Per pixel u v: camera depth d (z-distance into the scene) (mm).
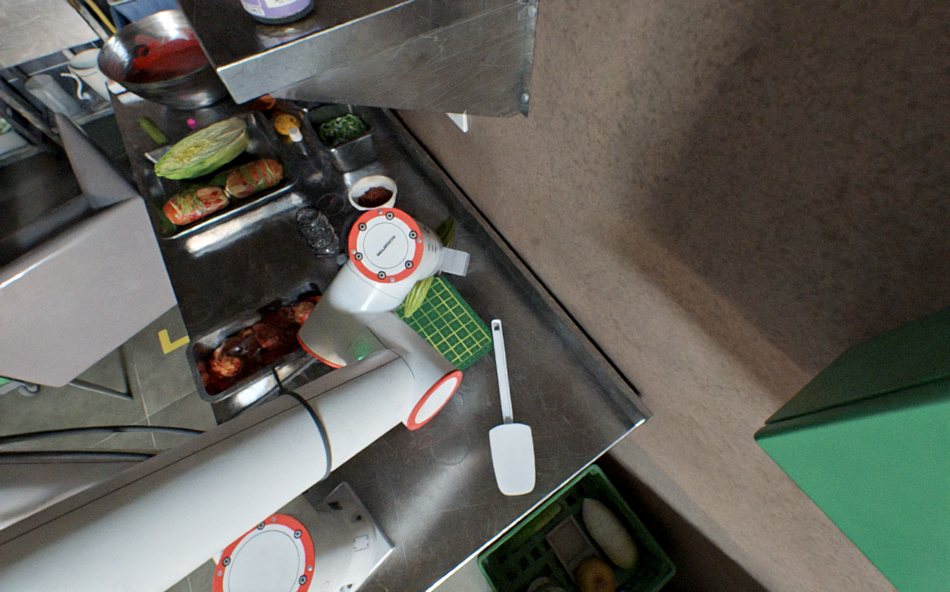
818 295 339
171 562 212
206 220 931
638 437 835
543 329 821
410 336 404
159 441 1570
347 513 606
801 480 281
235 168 1066
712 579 896
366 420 322
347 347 398
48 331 1233
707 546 823
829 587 540
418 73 436
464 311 843
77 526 193
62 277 1180
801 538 536
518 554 1068
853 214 286
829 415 238
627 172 458
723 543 750
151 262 1350
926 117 229
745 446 536
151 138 1133
